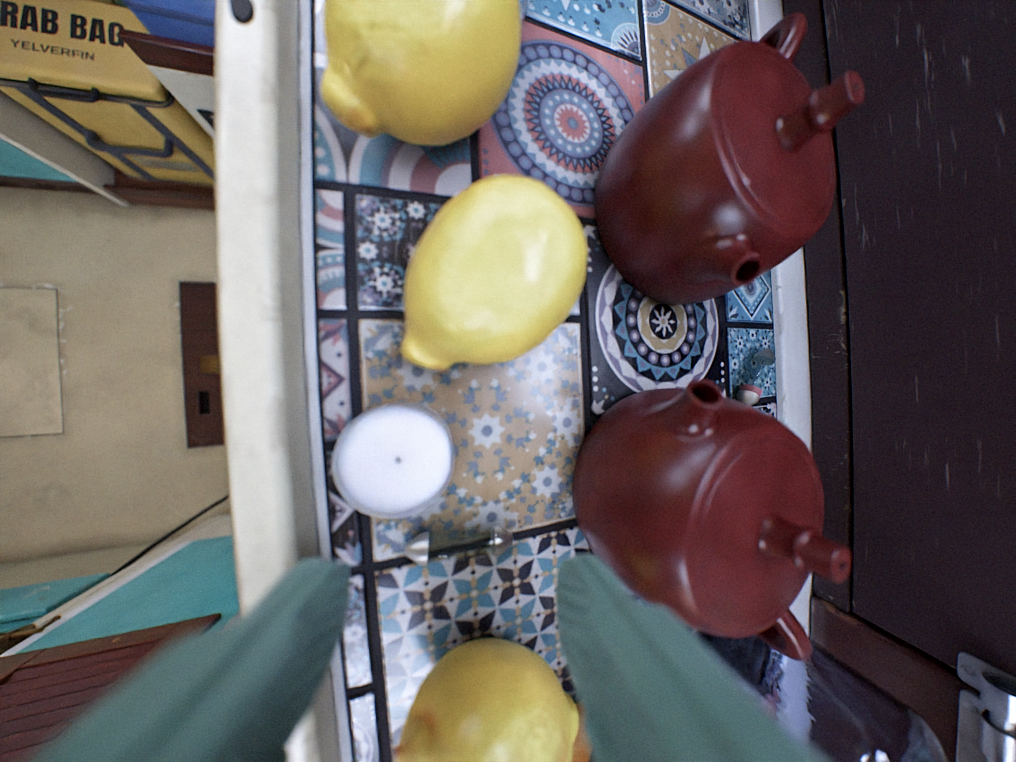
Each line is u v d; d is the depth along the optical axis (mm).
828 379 166
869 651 148
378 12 59
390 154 98
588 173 125
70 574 548
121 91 441
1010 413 106
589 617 53
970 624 116
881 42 132
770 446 83
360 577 95
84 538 631
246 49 72
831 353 164
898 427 137
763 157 82
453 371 105
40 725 232
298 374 87
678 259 103
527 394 115
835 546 67
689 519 74
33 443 604
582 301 124
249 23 73
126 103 461
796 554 71
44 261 611
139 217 668
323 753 82
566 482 120
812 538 71
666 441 87
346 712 96
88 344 638
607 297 127
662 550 77
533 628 115
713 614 76
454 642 105
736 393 154
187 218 701
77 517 628
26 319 601
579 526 119
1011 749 100
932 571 127
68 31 409
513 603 112
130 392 664
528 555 114
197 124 537
